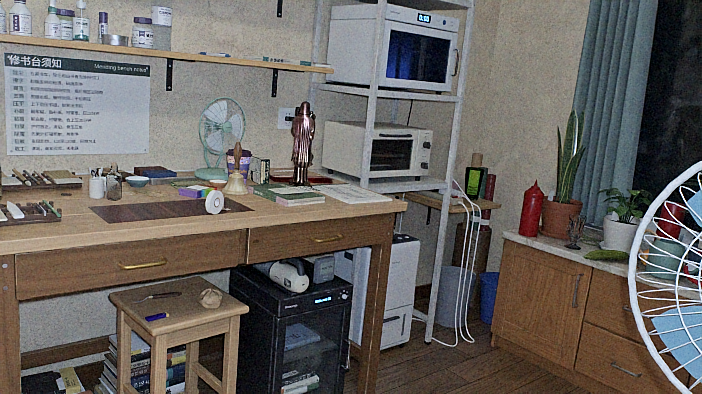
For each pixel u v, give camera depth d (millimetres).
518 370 2378
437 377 2258
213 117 1889
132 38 1686
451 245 3138
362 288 2235
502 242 3040
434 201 2571
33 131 1702
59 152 1760
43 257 1202
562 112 2732
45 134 1724
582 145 2347
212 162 2105
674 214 2089
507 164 2988
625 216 2278
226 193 1739
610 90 2464
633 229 2195
